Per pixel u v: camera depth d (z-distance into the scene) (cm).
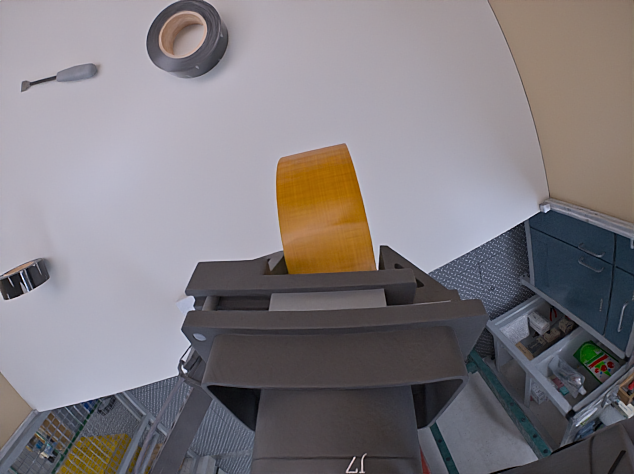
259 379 7.6
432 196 51.0
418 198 50.9
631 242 60.0
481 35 41.6
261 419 7.9
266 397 8.4
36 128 40.6
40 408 66.5
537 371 103.1
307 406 7.2
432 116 46.4
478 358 152.3
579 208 43.3
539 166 50.2
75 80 38.1
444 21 40.8
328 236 13.2
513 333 144.5
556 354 112.9
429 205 51.5
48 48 35.5
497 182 50.8
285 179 14.6
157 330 56.4
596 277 85.1
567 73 32.5
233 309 10.8
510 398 117.2
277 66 42.5
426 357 7.7
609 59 23.3
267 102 44.3
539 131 47.0
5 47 32.8
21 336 56.0
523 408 122.0
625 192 30.8
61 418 119.0
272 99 44.3
